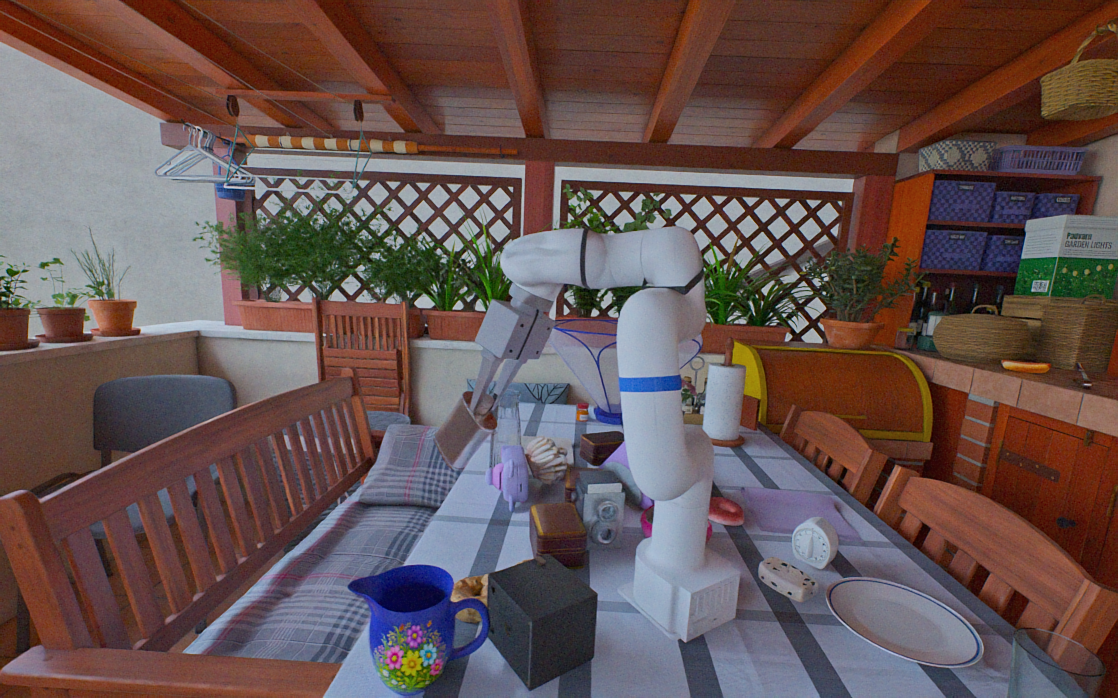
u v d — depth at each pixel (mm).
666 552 727
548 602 608
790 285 2635
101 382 2030
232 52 2025
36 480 1803
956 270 2300
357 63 1862
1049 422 1550
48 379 1826
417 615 544
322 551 1418
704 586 688
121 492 934
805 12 1623
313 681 768
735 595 731
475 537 931
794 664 655
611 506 873
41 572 781
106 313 2123
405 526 1569
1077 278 2009
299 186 2627
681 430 607
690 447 658
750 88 2148
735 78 2070
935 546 987
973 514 925
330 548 1429
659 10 1650
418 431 1832
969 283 2587
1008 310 2201
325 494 1588
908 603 783
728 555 912
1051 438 1543
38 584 785
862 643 700
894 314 2433
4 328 1728
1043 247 2070
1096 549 1392
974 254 2300
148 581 966
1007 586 826
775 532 1005
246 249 2507
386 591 606
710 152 2480
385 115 2640
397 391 2491
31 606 793
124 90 2228
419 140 2511
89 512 872
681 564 722
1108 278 1999
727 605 724
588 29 1776
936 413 2039
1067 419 1448
